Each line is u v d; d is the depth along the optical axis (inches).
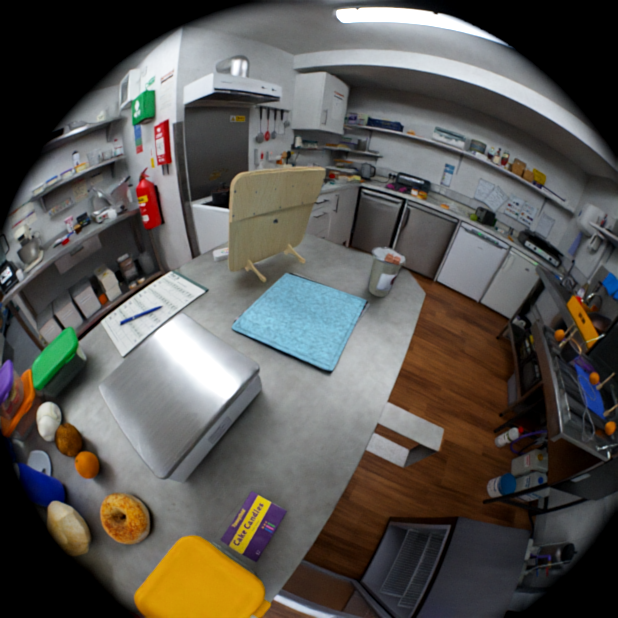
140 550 6.03
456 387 59.50
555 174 48.21
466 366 65.58
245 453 12.23
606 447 10.99
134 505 7.34
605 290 32.42
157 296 20.71
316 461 12.52
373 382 17.01
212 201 49.01
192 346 13.38
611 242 28.16
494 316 88.87
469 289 90.84
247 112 43.25
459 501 36.90
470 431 49.72
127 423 8.97
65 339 11.91
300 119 57.50
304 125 58.79
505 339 78.34
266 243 24.46
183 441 9.25
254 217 19.82
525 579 16.48
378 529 33.43
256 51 27.59
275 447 12.81
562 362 21.22
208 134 39.07
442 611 9.18
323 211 72.40
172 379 11.51
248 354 17.45
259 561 7.78
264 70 35.20
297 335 18.82
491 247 73.80
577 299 32.79
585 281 43.78
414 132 71.93
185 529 8.09
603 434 12.53
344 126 72.38
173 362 12.31
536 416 52.82
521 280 73.70
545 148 43.64
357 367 17.84
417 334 73.13
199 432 9.79
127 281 62.17
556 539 18.17
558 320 42.00
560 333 23.54
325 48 31.27
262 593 5.14
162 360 12.25
